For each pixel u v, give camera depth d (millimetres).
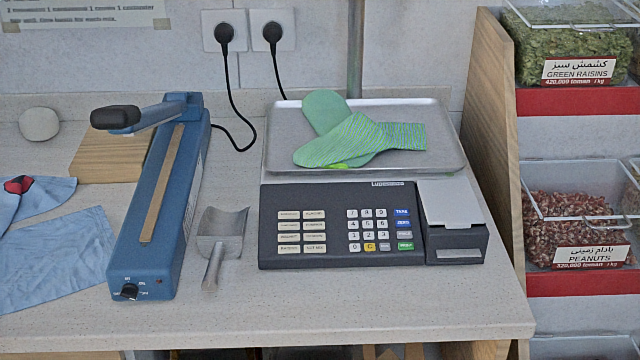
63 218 978
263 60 1198
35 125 1140
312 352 1030
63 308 822
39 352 826
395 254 864
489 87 1084
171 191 935
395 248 869
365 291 847
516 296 838
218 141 1174
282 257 859
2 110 1223
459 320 803
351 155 938
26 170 1095
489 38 1077
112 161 1055
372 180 943
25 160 1122
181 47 1177
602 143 1083
